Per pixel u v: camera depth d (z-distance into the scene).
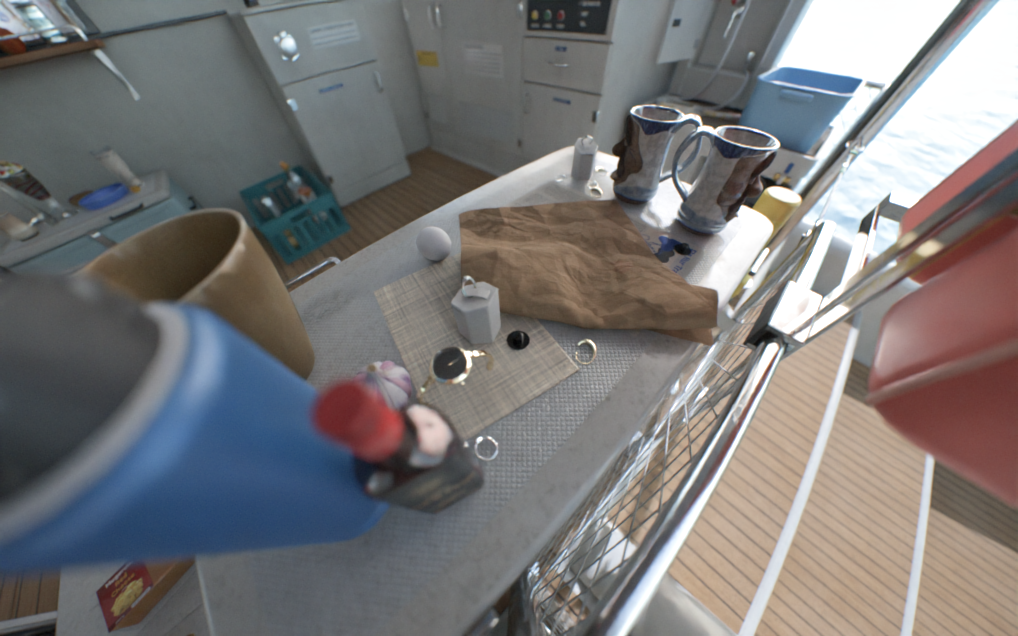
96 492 0.057
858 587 0.885
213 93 1.225
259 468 0.094
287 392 0.115
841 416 1.250
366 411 0.083
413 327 0.322
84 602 0.362
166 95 1.123
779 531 0.828
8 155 0.916
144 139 1.151
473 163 1.931
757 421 1.043
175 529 0.074
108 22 0.913
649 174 0.401
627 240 0.386
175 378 0.073
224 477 0.082
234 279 0.173
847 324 1.278
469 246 0.322
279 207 1.730
